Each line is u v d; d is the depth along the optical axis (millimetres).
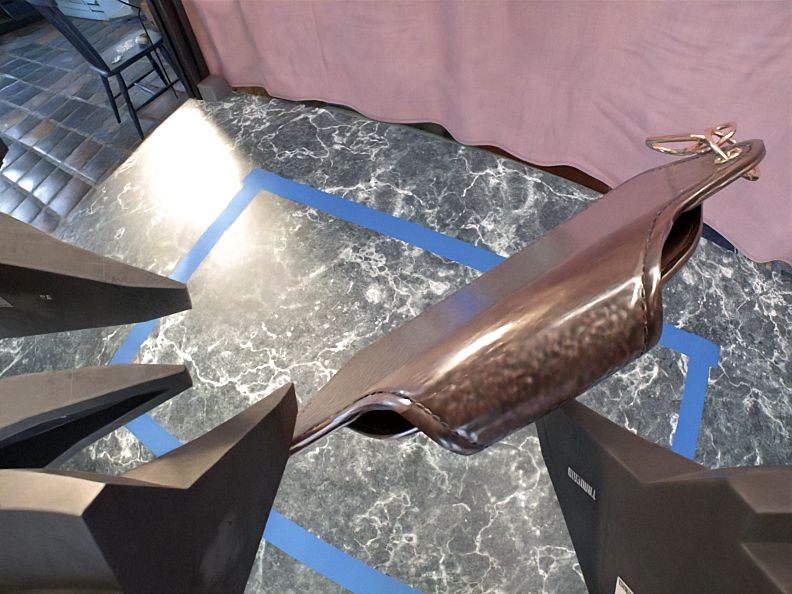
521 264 142
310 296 462
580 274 90
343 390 136
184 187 569
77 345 446
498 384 87
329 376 414
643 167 457
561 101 450
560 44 388
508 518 334
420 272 468
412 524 338
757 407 353
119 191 584
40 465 82
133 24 3098
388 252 485
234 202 543
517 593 297
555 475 101
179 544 62
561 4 348
